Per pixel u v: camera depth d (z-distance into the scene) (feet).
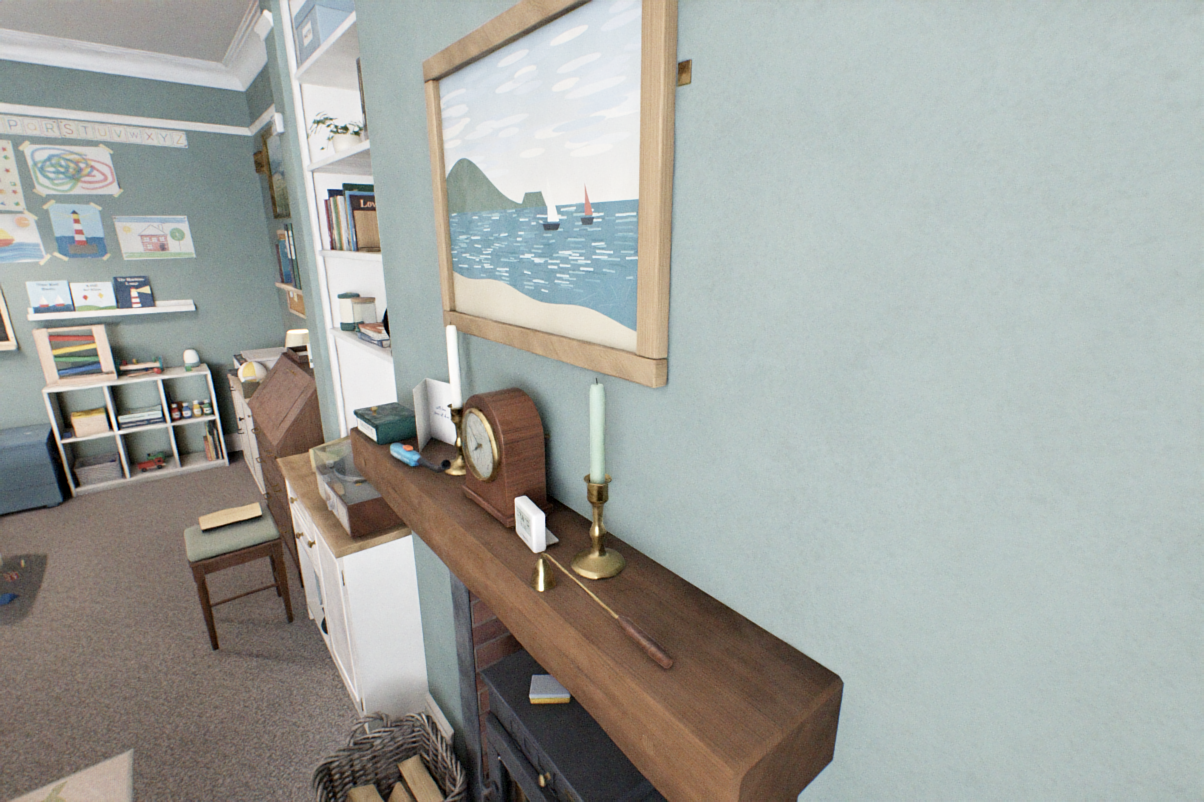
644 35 2.155
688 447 2.502
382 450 4.292
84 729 6.693
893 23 1.569
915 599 1.810
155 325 13.823
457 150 3.611
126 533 11.128
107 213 12.851
